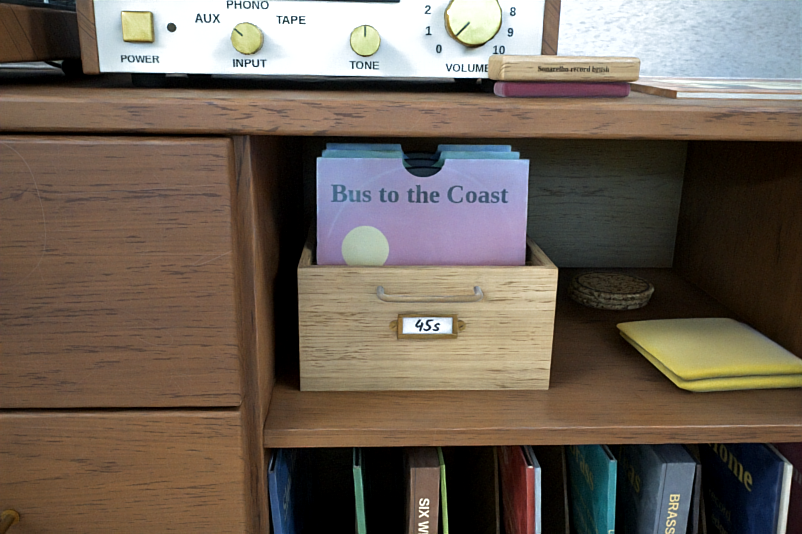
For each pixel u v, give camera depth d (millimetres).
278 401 613
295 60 563
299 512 738
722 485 733
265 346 585
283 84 665
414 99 504
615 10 932
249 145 503
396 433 574
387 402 615
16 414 528
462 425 580
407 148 954
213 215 493
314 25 557
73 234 492
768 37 951
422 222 648
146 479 547
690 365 648
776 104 521
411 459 615
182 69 561
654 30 941
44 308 505
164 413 534
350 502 1091
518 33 566
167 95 499
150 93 515
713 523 760
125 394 527
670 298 888
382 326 619
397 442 576
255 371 551
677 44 948
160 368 522
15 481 542
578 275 910
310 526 827
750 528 682
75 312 507
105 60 556
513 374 637
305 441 572
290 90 579
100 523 556
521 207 650
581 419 593
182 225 494
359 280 606
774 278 765
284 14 553
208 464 546
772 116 505
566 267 1007
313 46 561
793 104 524
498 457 767
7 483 542
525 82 536
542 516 854
